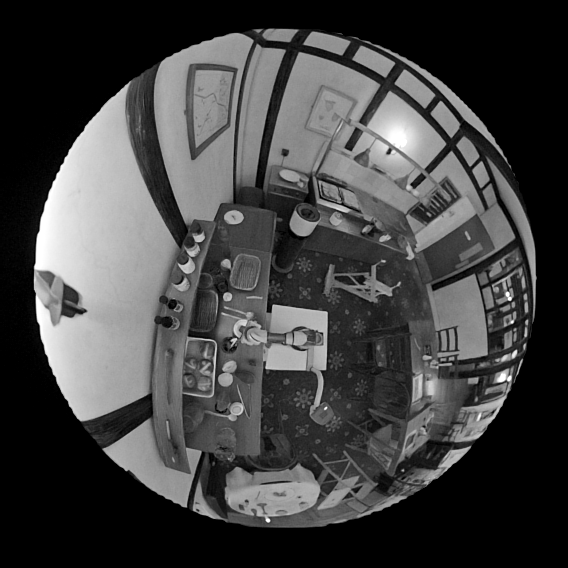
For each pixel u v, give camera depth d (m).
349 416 1.469
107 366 0.201
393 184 1.631
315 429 1.328
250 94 0.805
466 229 1.754
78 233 0.121
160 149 0.293
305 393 1.496
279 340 0.510
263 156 1.490
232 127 0.846
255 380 0.708
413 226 2.315
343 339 1.874
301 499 0.405
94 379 0.134
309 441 1.244
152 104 0.137
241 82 0.522
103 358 0.194
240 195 1.824
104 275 0.226
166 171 0.375
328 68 0.498
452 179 1.182
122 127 0.108
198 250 0.613
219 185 1.037
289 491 0.460
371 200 1.797
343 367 1.724
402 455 0.695
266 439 0.846
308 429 1.314
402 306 2.418
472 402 1.532
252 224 1.235
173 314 0.513
